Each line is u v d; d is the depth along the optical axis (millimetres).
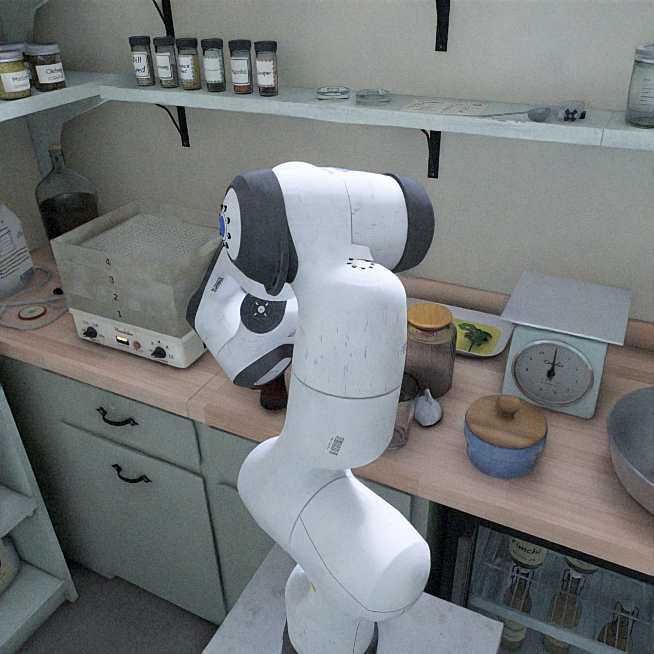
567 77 1174
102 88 1452
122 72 1640
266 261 572
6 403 1476
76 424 1516
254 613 971
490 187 1340
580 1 1108
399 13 1256
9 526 1553
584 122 1093
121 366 1334
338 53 1352
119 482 1529
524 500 988
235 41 1331
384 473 1064
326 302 553
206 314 961
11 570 1784
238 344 922
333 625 700
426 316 1158
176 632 1754
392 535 620
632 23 1089
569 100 1138
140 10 1526
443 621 951
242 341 915
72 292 1347
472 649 912
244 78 1353
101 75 1629
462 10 1202
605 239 1283
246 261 582
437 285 1494
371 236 599
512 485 1015
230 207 580
